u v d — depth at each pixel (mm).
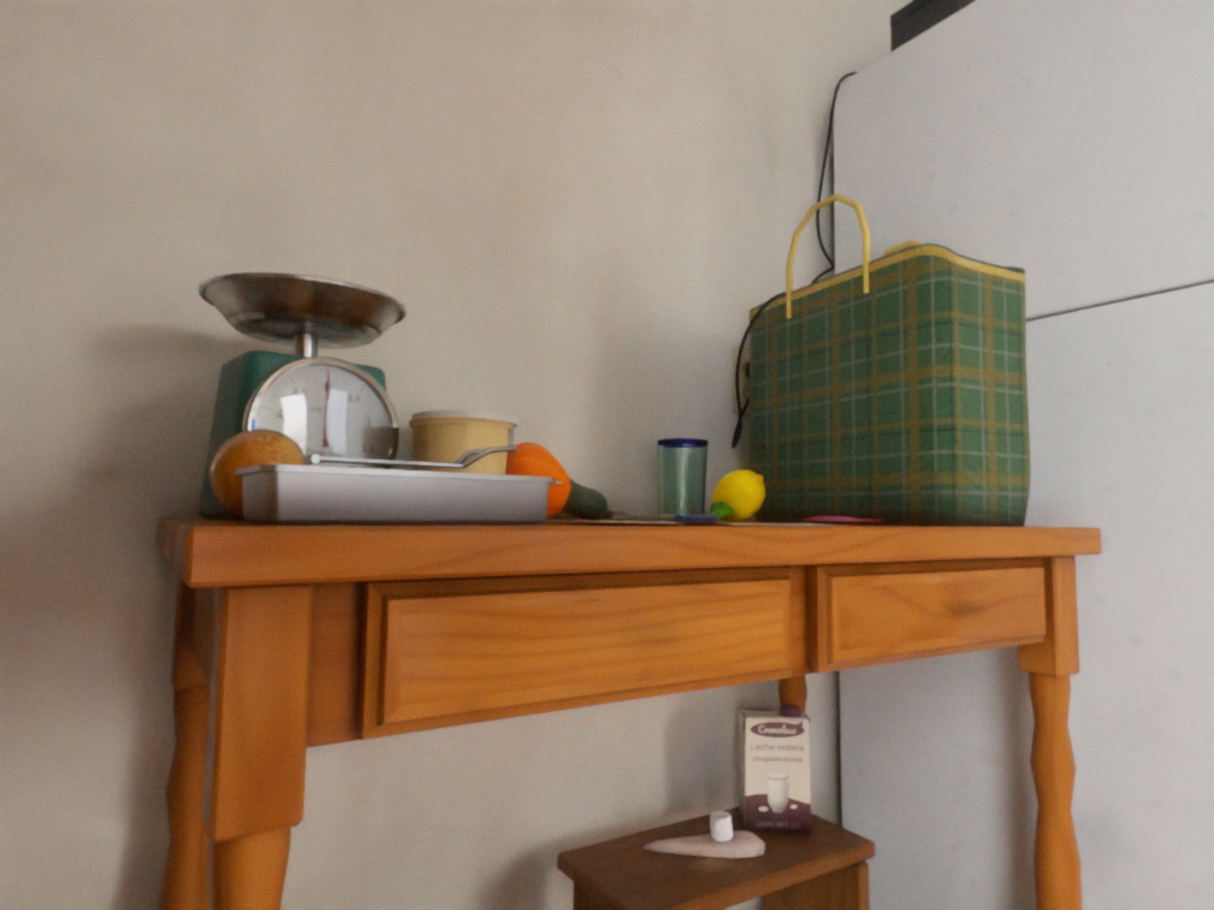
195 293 869
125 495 822
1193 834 881
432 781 982
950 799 1133
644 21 1240
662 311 1225
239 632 425
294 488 475
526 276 1097
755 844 1011
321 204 949
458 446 689
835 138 1388
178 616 768
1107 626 965
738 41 1350
